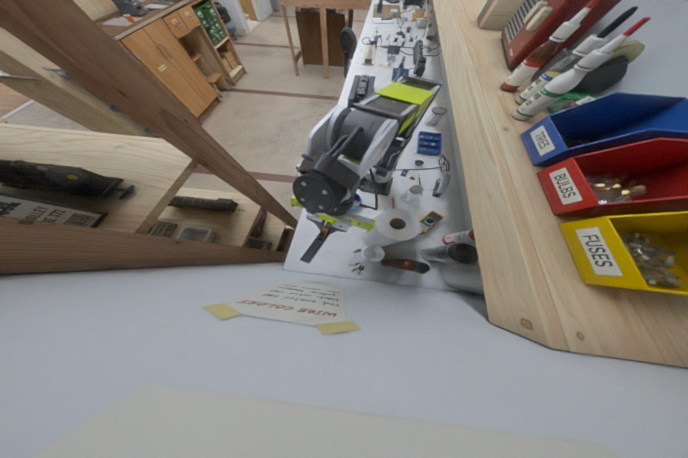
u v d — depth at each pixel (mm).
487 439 58
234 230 641
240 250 555
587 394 91
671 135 171
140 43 1460
